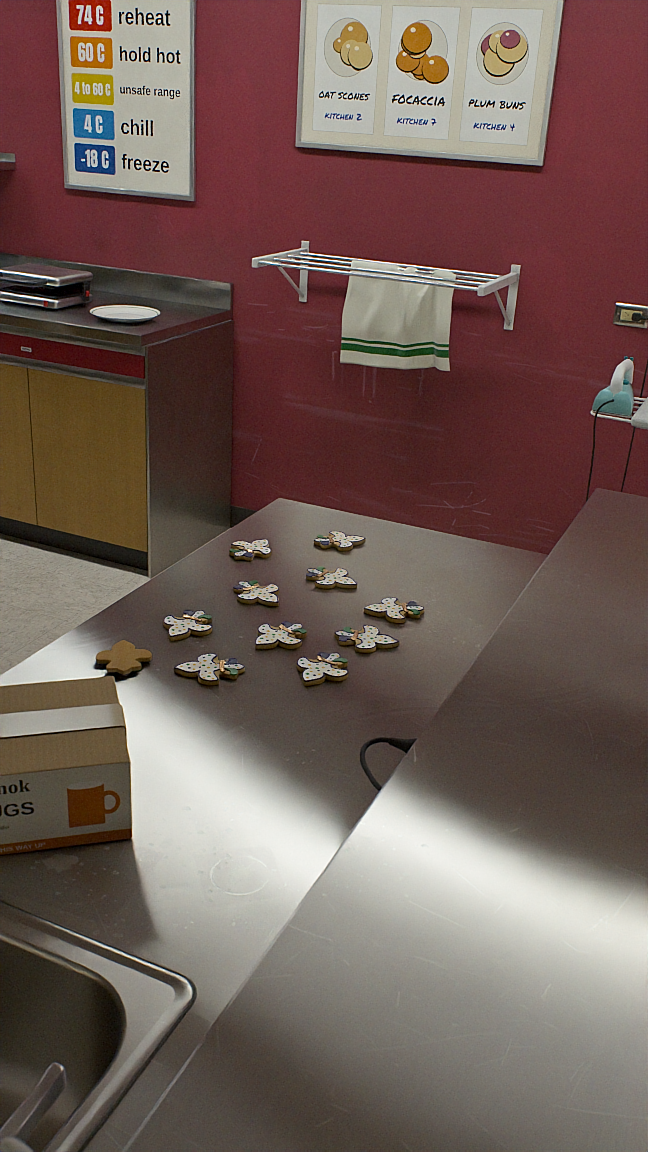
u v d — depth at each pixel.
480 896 0.898
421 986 0.802
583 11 3.255
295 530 2.034
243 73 3.770
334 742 1.368
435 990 0.799
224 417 4.222
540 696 1.212
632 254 3.444
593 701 1.209
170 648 1.575
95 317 3.817
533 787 1.048
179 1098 0.701
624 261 3.462
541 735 1.136
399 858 0.937
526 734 1.136
